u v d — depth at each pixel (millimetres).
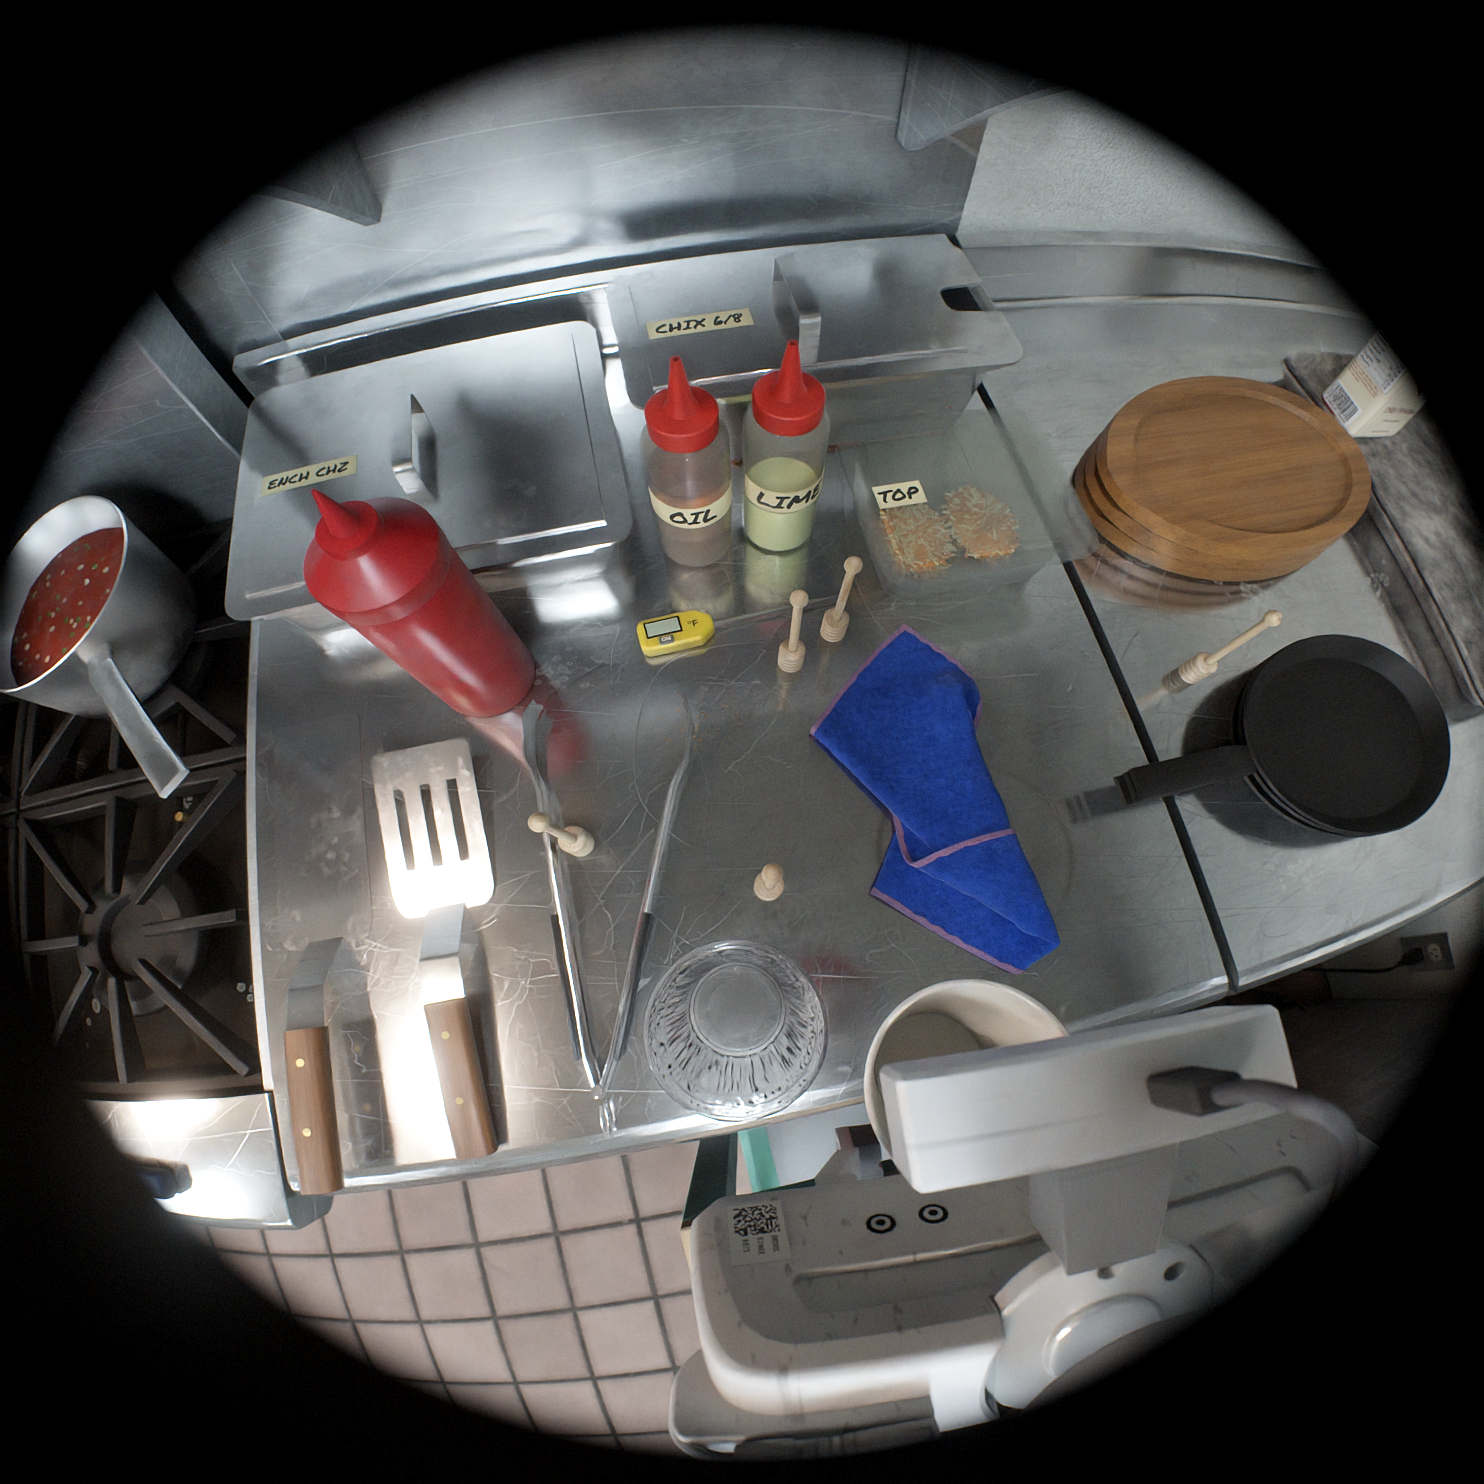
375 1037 438
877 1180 190
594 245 552
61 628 494
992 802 480
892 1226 168
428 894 467
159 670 529
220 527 615
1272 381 647
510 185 480
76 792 526
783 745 509
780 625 541
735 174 512
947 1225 165
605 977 454
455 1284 1115
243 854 568
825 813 492
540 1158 418
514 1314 1102
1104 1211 128
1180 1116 126
